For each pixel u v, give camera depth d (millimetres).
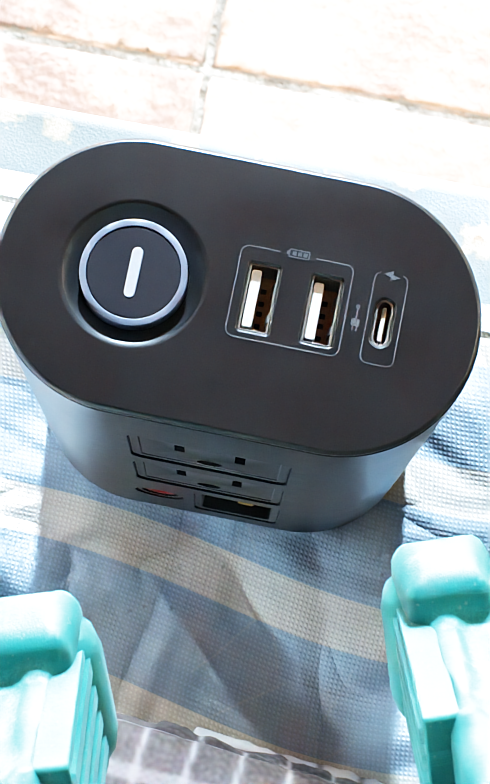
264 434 341
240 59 1412
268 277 354
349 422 342
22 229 347
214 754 400
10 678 285
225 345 344
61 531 468
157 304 344
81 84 1406
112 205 348
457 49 1416
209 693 462
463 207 486
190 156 350
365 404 342
